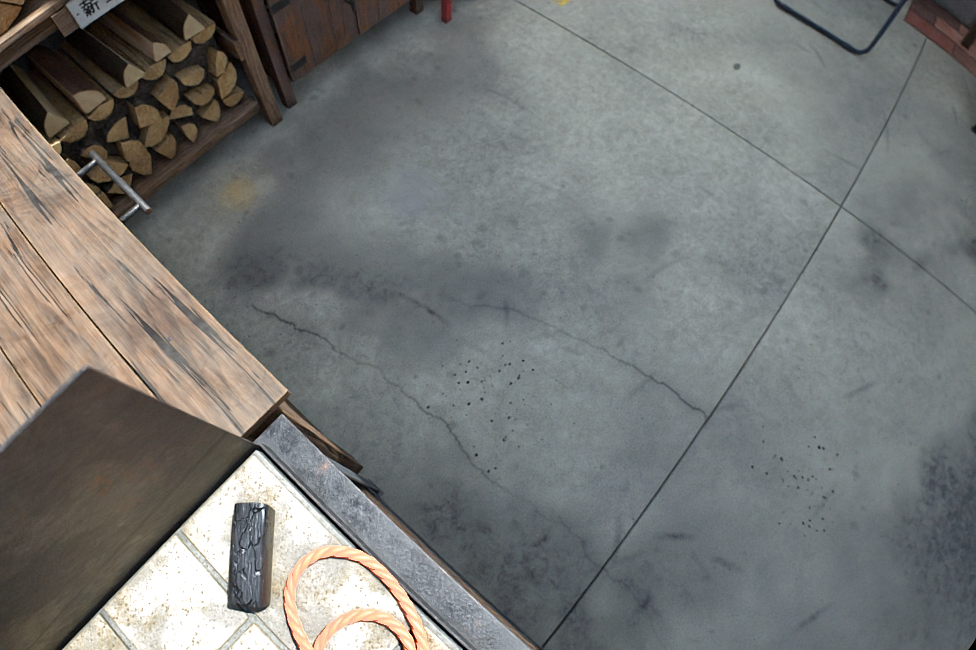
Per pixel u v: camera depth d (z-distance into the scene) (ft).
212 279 5.137
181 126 4.985
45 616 1.375
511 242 5.329
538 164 5.695
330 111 5.945
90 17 3.507
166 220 5.388
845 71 6.410
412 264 5.222
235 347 2.127
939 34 6.907
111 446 1.158
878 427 4.641
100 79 4.277
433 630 1.638
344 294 5.092
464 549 4.254
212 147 5.747
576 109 5.998
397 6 6.098
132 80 4.207
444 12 6.376
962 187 5.757
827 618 4.023
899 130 6.054
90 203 2.386
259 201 5.481
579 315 5.037
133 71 4.162
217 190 5.530
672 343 4.941
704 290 5.153
